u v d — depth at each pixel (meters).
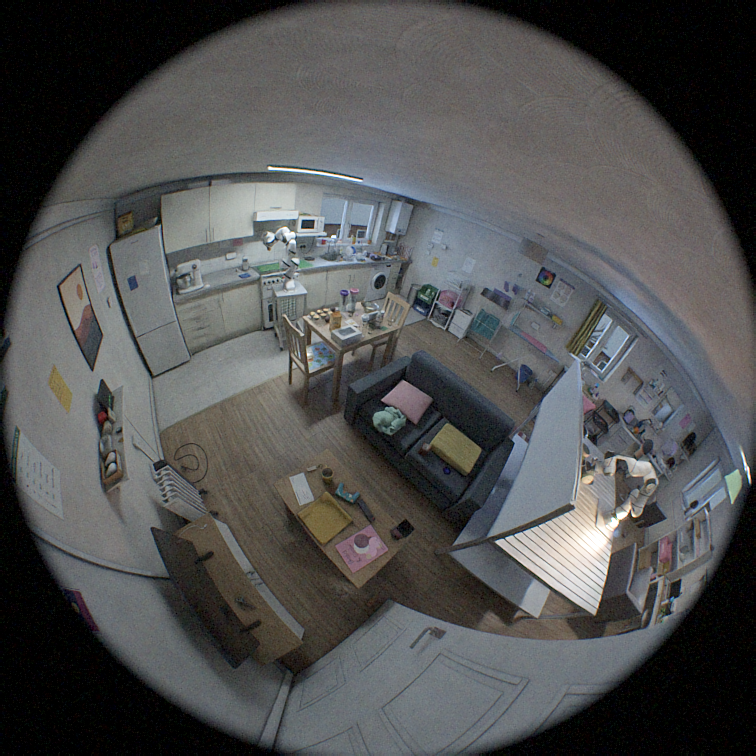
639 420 2.317
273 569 1.199
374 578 1.332
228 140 0.473
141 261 1.202
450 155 0.580
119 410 0.736
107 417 0.637
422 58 0.092
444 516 1.728
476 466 1.802
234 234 2.103
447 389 2.024
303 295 2.558
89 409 0.522
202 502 1.360
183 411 1.872
